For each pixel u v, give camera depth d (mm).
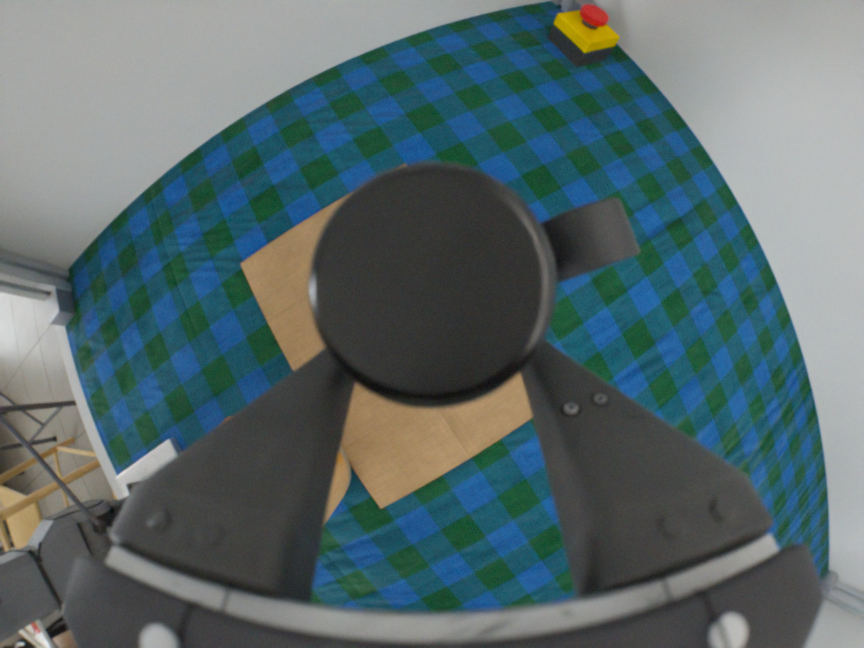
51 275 301
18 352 1069
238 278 353
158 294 345
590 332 367
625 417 66
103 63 170
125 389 330
